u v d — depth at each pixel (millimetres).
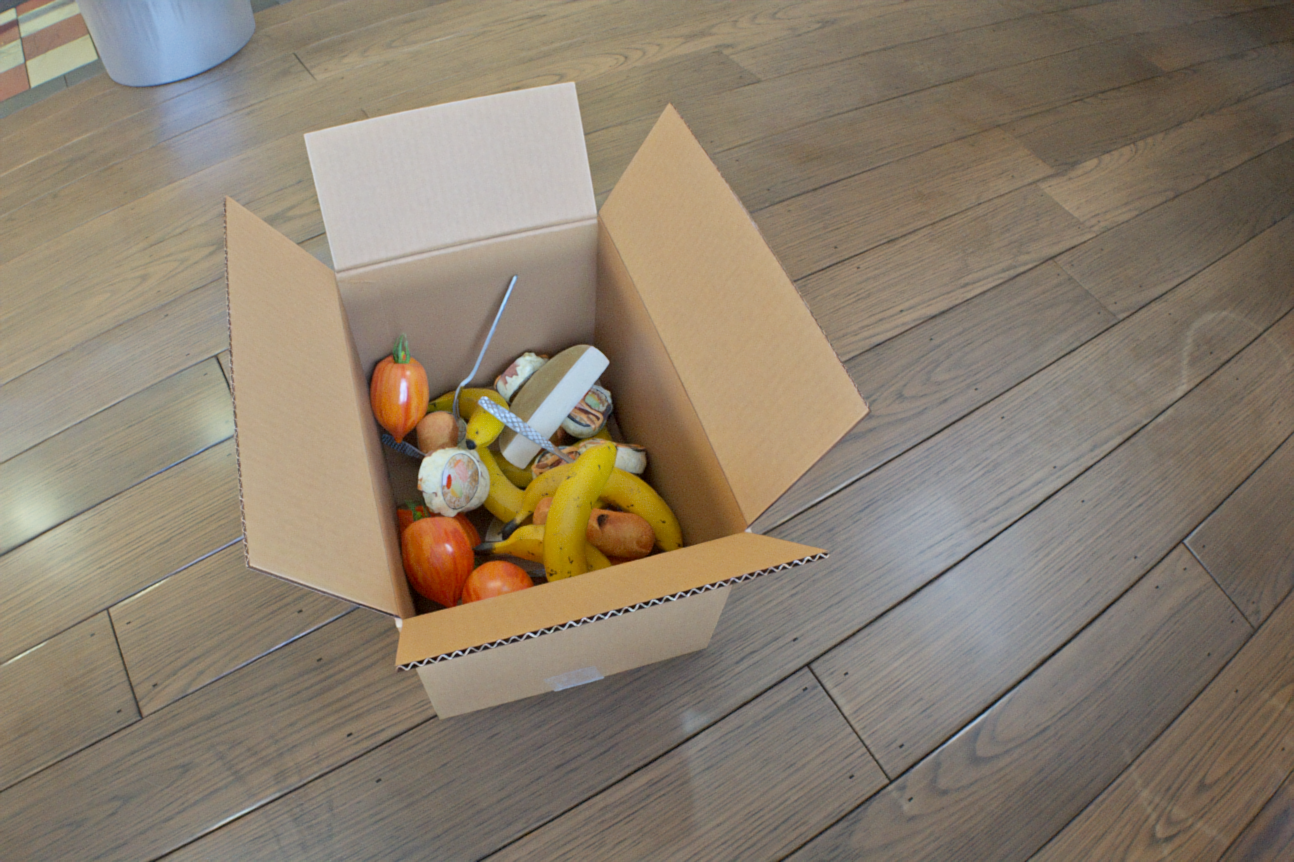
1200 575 795
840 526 842
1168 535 821
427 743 747
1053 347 961
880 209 1091
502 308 806
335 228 719
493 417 799
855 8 1408
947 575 810
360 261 735
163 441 927
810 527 843
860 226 1073
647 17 1377
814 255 1043
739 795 713
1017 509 845
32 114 1336
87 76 1389
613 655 728
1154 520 832
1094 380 934
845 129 1191
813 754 727
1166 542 817
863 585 808
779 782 716
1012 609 787
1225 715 715
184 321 1023
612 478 748
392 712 762
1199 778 686
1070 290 1013
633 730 746
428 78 1285
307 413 584
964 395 923
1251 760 688
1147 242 1069
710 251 621
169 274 1071
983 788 701
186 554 851
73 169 1224
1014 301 1001
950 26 1385
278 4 1485
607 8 1398
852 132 1187
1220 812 666
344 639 799
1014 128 1207
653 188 683
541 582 813
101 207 1162
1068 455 878
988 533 831
